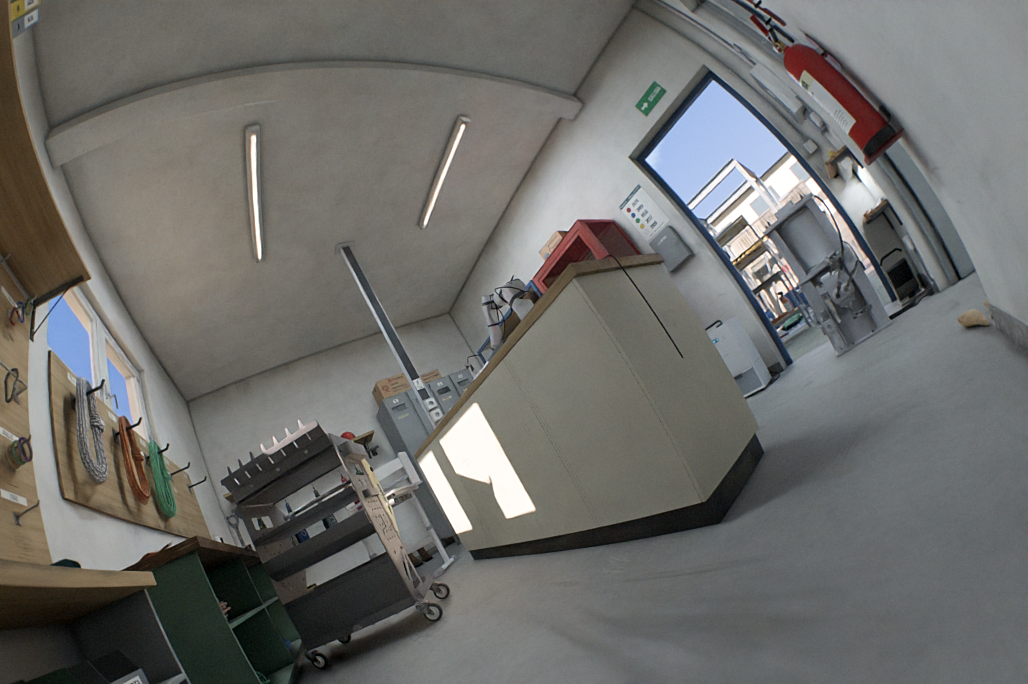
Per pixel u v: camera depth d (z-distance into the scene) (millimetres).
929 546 249
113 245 1719
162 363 3105
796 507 695
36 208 571
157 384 2774
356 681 1265
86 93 739
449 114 2337
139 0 482
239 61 1209
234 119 1551
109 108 890
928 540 258
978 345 321
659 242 2585
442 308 5501
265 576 2272
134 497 1493
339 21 1264
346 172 2457
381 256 3684
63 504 836
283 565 1686
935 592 188
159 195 1677
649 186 2476
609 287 1107
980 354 302
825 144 1181
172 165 1557
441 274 4607
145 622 698
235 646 950
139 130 1118
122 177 1369
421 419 4363
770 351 2215
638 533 1238
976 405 270
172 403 3171
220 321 3169
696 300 2599
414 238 3674
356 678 1301
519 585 1536
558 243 3100
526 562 1845
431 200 3153
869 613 284
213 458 3864
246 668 936
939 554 219
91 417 1136
